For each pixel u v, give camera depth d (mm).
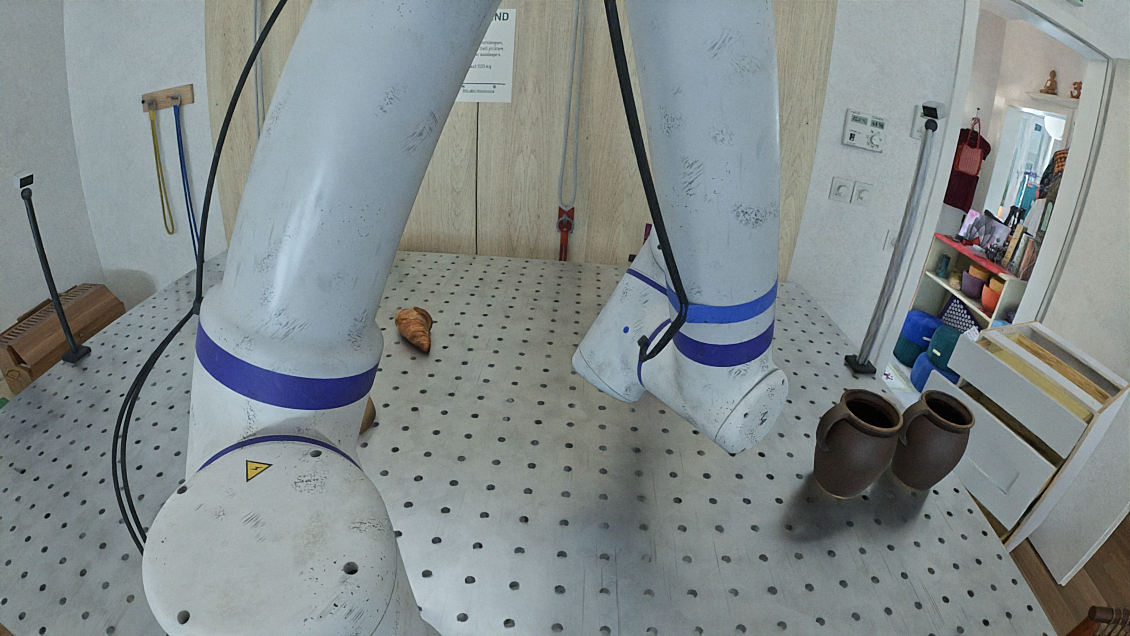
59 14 1116
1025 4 1013
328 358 310
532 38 1285
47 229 1380
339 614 187
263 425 293
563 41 1286
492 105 1390
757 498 630
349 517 235
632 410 810
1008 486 1008
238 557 197
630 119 275
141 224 1646
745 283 351
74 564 368
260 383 285
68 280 1548
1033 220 2757
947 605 440
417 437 700
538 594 486
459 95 1377
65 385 658
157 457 567
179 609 161
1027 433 1279
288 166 260
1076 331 1354
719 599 486
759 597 485
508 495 617
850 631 432
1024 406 1035
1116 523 1002
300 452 272
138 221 1639
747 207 312
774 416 470
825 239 1547
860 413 652
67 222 1497
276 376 287
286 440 299
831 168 1428
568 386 850
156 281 1784
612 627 454
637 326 534
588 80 1340
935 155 1355
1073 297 1378
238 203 1568
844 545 547
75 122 1398
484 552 531
